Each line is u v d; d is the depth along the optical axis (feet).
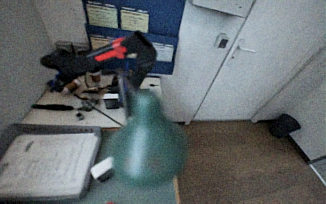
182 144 0.634
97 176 1.215
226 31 2.648
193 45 2.781
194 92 3.910
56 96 2.144
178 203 1.413
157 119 0.541
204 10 2.301
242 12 2.156
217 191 3.653
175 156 0.572
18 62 1.649
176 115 4.687
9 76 1.531
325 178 4.578
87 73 2.754
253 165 4.480
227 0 1.993
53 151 1.486
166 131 0.576
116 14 2.118
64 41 2.300
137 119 0.530
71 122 1.862
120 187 1.414
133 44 1.215
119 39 1.320
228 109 5.269
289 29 2.993
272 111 5.623
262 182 4.078
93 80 2.482
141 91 0.561
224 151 4.688
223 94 4.489
